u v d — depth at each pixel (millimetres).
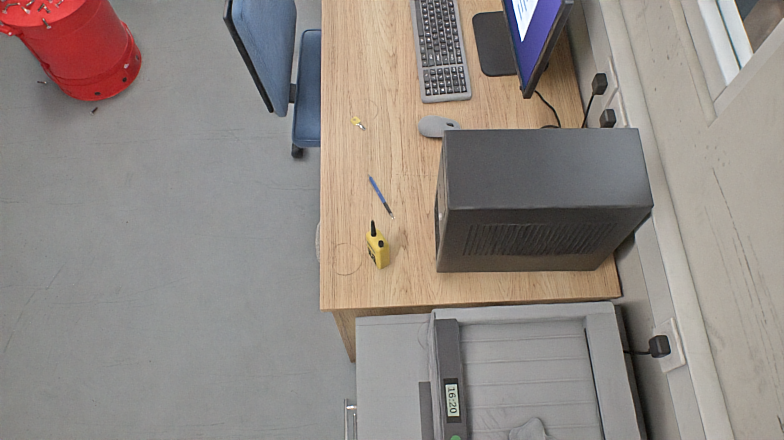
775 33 848
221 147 2373
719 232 978
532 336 1154
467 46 1660
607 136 1118
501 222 1114
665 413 1202
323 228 1433
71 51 2211
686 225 1085
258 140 2387
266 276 2152
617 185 1075
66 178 2315
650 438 1278
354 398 1977
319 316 2091
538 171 1087
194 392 1984
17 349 2042
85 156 2355
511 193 1068
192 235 2217
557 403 1101
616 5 1333
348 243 1417
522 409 1098
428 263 1396
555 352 1142
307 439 1924
